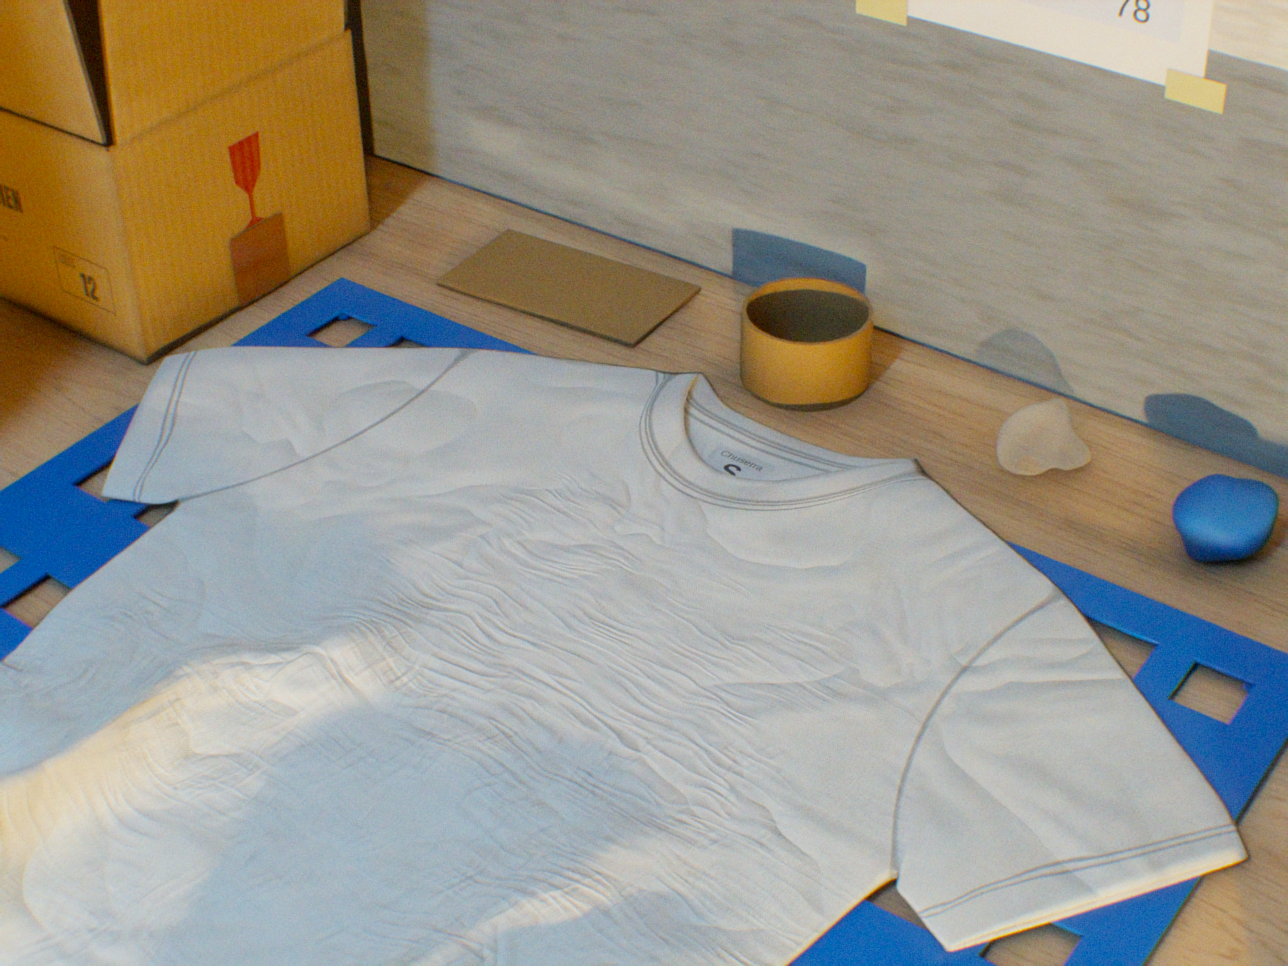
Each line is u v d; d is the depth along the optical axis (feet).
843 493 3.517
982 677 3.116
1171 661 3.155
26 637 3.262
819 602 3.281
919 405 3.834
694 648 3.192
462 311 4.161
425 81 4.559
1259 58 3.231
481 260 4.315
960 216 3.807
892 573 3.339
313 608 3.284
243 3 3.841
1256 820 2.884
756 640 3.205
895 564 3.359
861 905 2.746
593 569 3.367
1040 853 2.795
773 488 3.540
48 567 3.420
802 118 3.927
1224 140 3.356
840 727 3.029
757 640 3.205
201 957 2.660
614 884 2.737
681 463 3.614
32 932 2.685
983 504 3.563
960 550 3.390
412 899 2.747
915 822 2.856
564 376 3.872
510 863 2.785
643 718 3.057
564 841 2.810
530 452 3.657
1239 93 3.290
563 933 2.657
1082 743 2.983
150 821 2.879
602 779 2.946
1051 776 2.926
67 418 3.856
